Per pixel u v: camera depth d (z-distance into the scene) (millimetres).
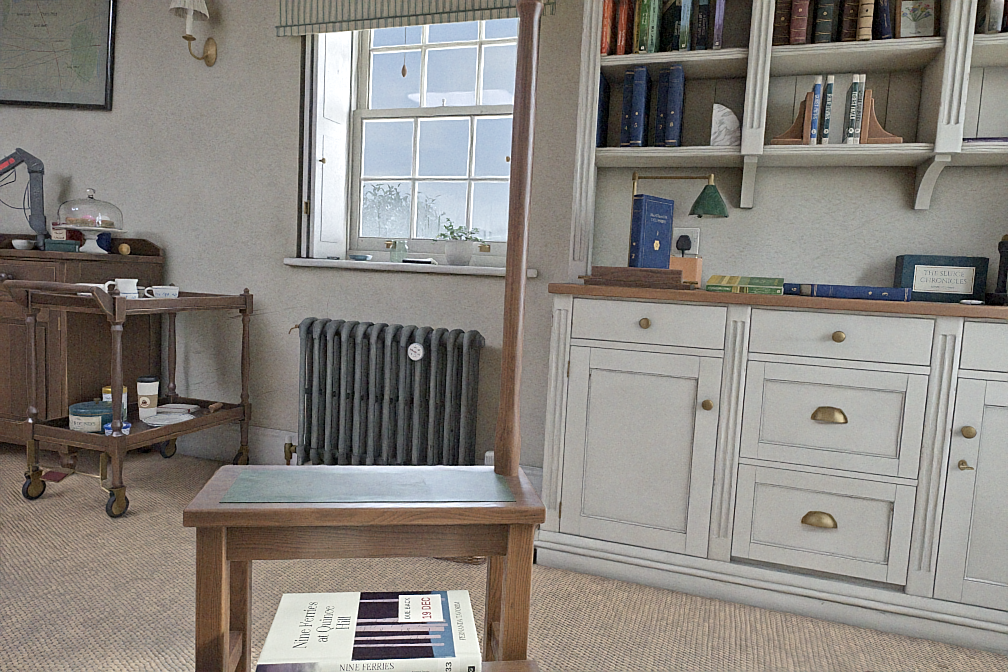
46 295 2280
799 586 1814
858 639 1707
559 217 2400
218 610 779
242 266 2865
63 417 2471
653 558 1939
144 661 1466
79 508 2323
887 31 1842
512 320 918
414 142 2885
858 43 1860
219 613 779
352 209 3003
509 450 930
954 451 1684
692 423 1895
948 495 1695
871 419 1746
